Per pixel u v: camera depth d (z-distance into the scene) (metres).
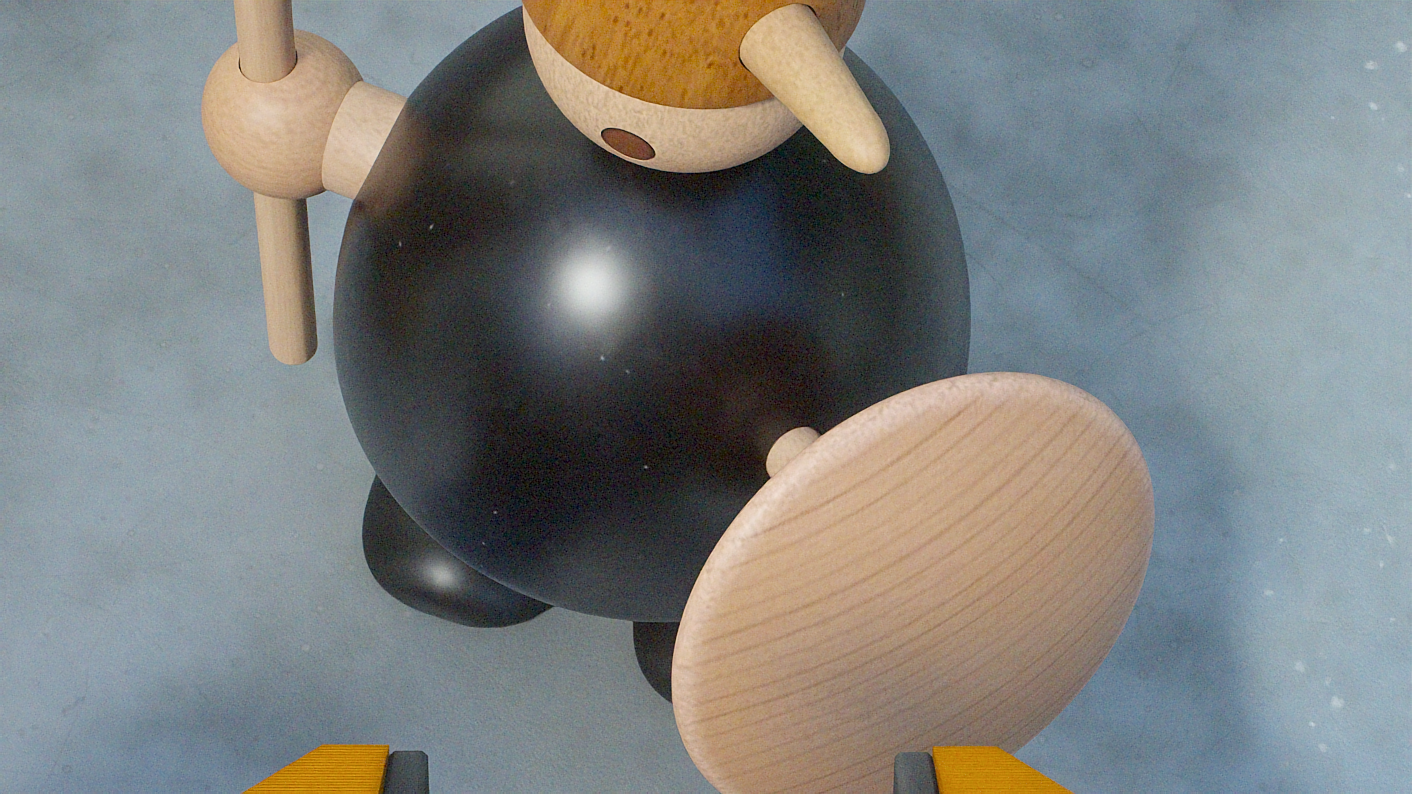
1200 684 0.281
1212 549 0.288
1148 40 0.312
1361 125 0.311
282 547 0.275
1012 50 0.309
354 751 0.157
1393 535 0.291
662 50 0.202
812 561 0.208
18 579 0.270
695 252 0.224
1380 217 0.307
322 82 0.240
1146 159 0.306
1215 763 0.278
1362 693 0.283
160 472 0.277
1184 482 0.290
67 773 0.263
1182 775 0.277
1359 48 0.315
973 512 0.211
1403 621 0.287
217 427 0.279
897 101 0.243
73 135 0.291
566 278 0.225
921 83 0.306
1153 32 0.313
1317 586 0.287
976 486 0.210
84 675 0.267
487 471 0.234
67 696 0.266
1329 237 0.305
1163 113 0.308
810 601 0.210
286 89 0.238
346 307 0.241
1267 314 0.300
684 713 0.215
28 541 0.272
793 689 0.214
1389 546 0.290
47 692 0.266
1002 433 0.210
